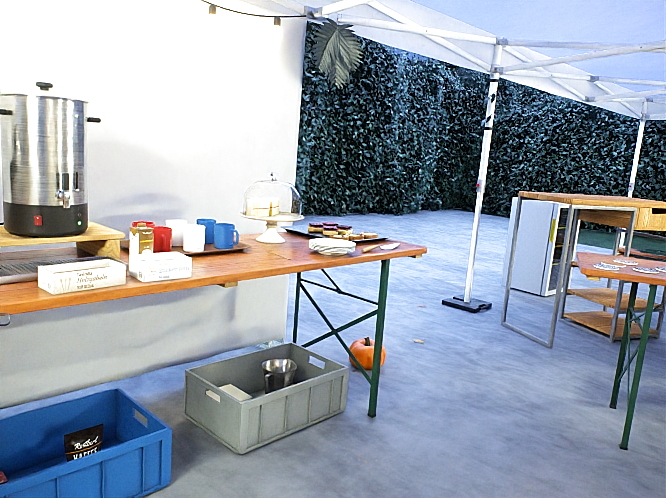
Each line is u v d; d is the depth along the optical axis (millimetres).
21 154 1596
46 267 1478
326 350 3301
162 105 2385
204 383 2248
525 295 5032
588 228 10661
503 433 2464
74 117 1645
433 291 4919
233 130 2663
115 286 1530
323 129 9198
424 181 10629
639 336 3942
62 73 2075
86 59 2127
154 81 2337
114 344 2423
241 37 2600
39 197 1624
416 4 3441
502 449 2327
